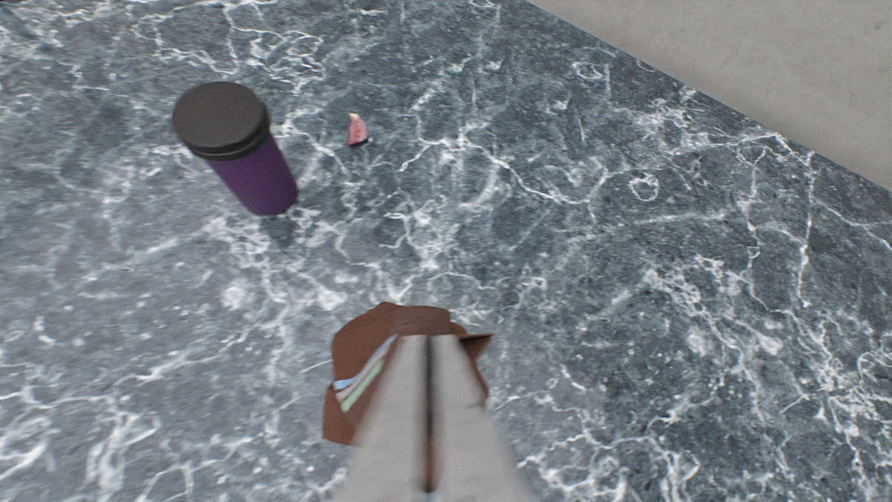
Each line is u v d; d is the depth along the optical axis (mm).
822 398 409
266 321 365
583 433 361
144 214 394
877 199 554
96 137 424
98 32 489
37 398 314
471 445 75
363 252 409
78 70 459
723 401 393
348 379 332
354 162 457
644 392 386
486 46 581
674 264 457
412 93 518
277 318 368
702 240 478
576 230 459
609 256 449
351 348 345
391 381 94
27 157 403
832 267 488
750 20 530
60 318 342
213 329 356
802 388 411
